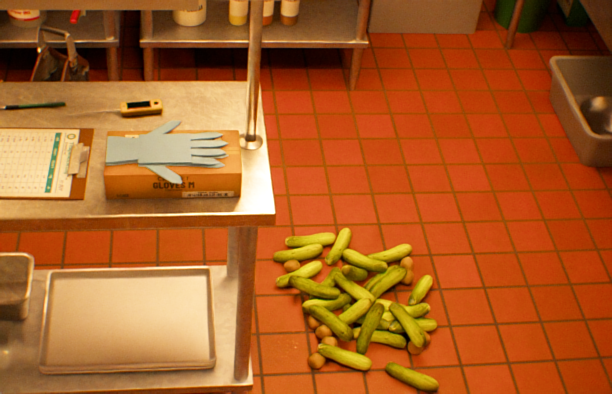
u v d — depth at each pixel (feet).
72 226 6.011
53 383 7.481
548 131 11.828
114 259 9.611
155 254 9.711
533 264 10.061
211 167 6.062
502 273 9.925
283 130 11.388
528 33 13.521
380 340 9.012
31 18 11.052
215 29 11.442
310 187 10.672
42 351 7.536
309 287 9.230
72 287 8.144
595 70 12.225
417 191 10.775
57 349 7.642
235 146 6.249
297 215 10.318
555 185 11.061
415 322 8.935
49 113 6.697
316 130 11.442
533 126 11.878
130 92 6.955
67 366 7.434
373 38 13.058
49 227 5.994
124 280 8.256
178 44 11.221
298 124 11.498
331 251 9.786
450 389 8.756
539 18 13.365
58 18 11.349
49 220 5.949
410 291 9.629
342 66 12.491
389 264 9.887
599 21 10.030
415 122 11.726
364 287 9.479
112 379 7.562
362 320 9.079
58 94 6.868
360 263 9.670
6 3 4.977
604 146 11.077
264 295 9.426
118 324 7.890
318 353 8.812
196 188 6.112
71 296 8.069
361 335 8.894
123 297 8.112
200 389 7.617
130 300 8.094
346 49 12.798
